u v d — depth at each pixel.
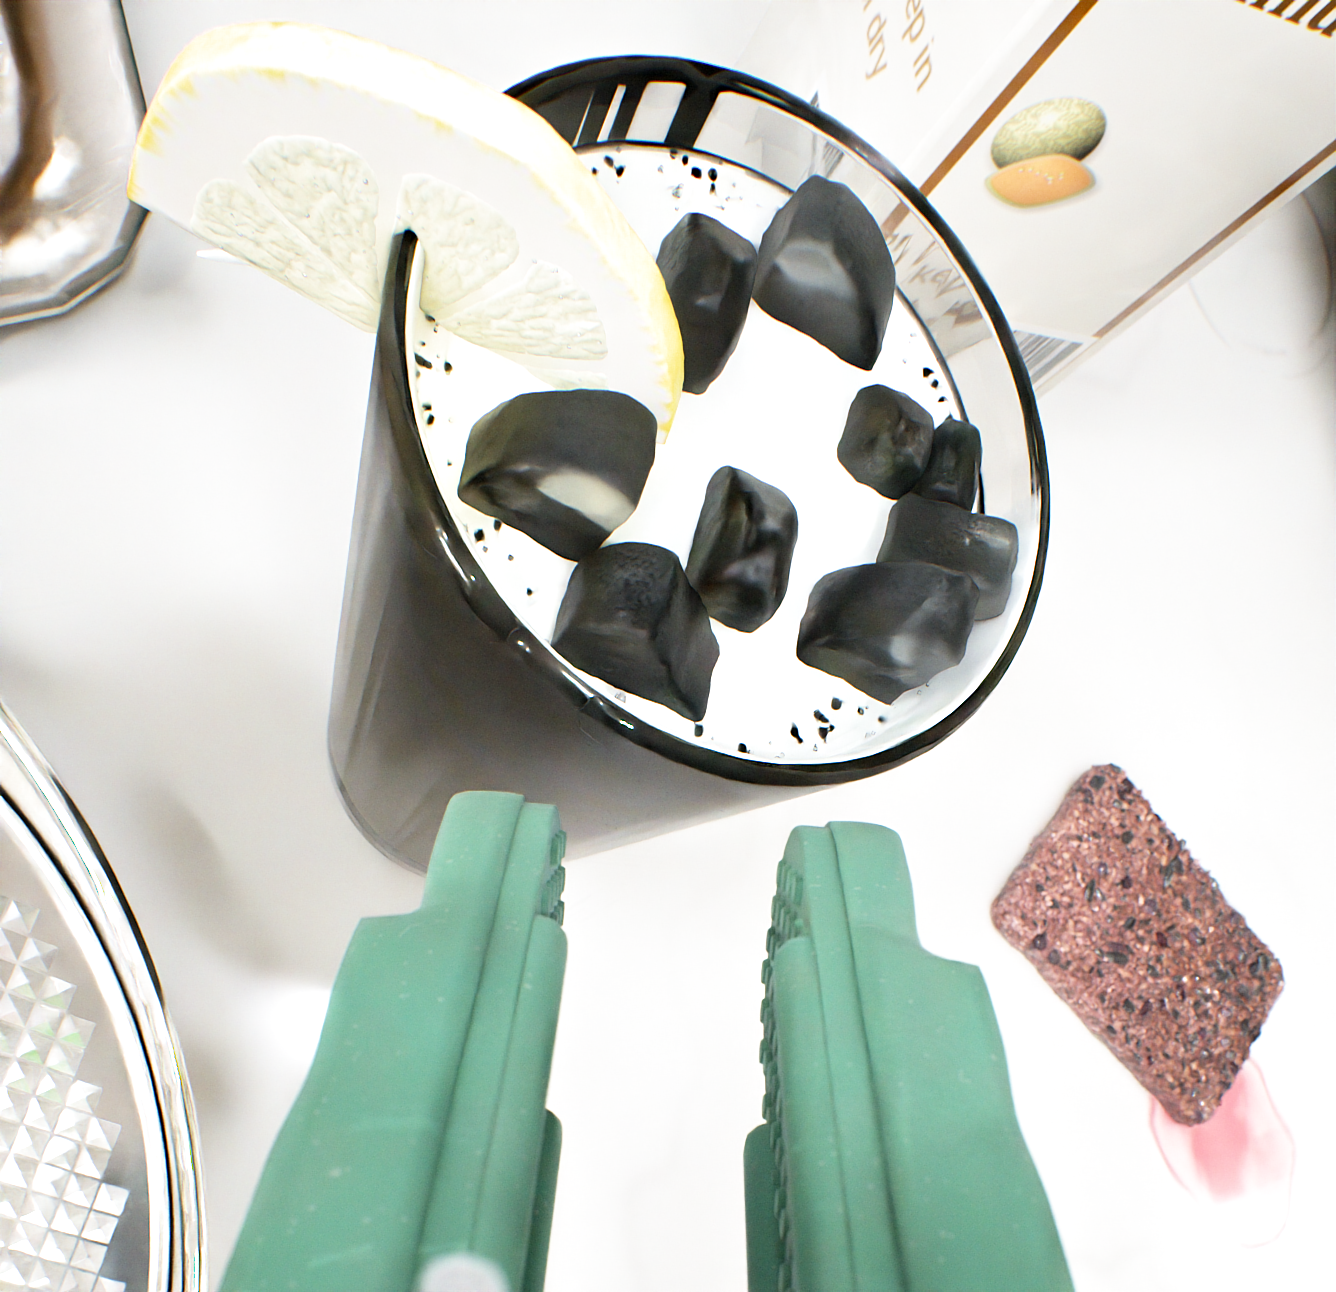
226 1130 0.251
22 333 0.244
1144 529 0.372
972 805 0.337
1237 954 0.364
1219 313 0.394
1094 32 0.203
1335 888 0.397
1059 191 0.244
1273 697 0.391
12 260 0.231
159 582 0.252
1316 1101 0.387
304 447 0.266
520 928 0.098
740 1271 0.298
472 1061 0.086
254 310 0.264
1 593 0.239
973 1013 0.094
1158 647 0.371
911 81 0.228
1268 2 0.200
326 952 0.262
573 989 0.284
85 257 0.231
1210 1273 0.363
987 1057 0.090
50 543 0.244
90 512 0.247
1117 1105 0.352
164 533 0.253
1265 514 0.396
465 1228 0.074
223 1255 0.249
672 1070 0.294
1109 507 0.366
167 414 0.255
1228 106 0.224
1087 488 0.363
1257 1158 0.374
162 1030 0.177
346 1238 0.071
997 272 0.269
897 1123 0.084
